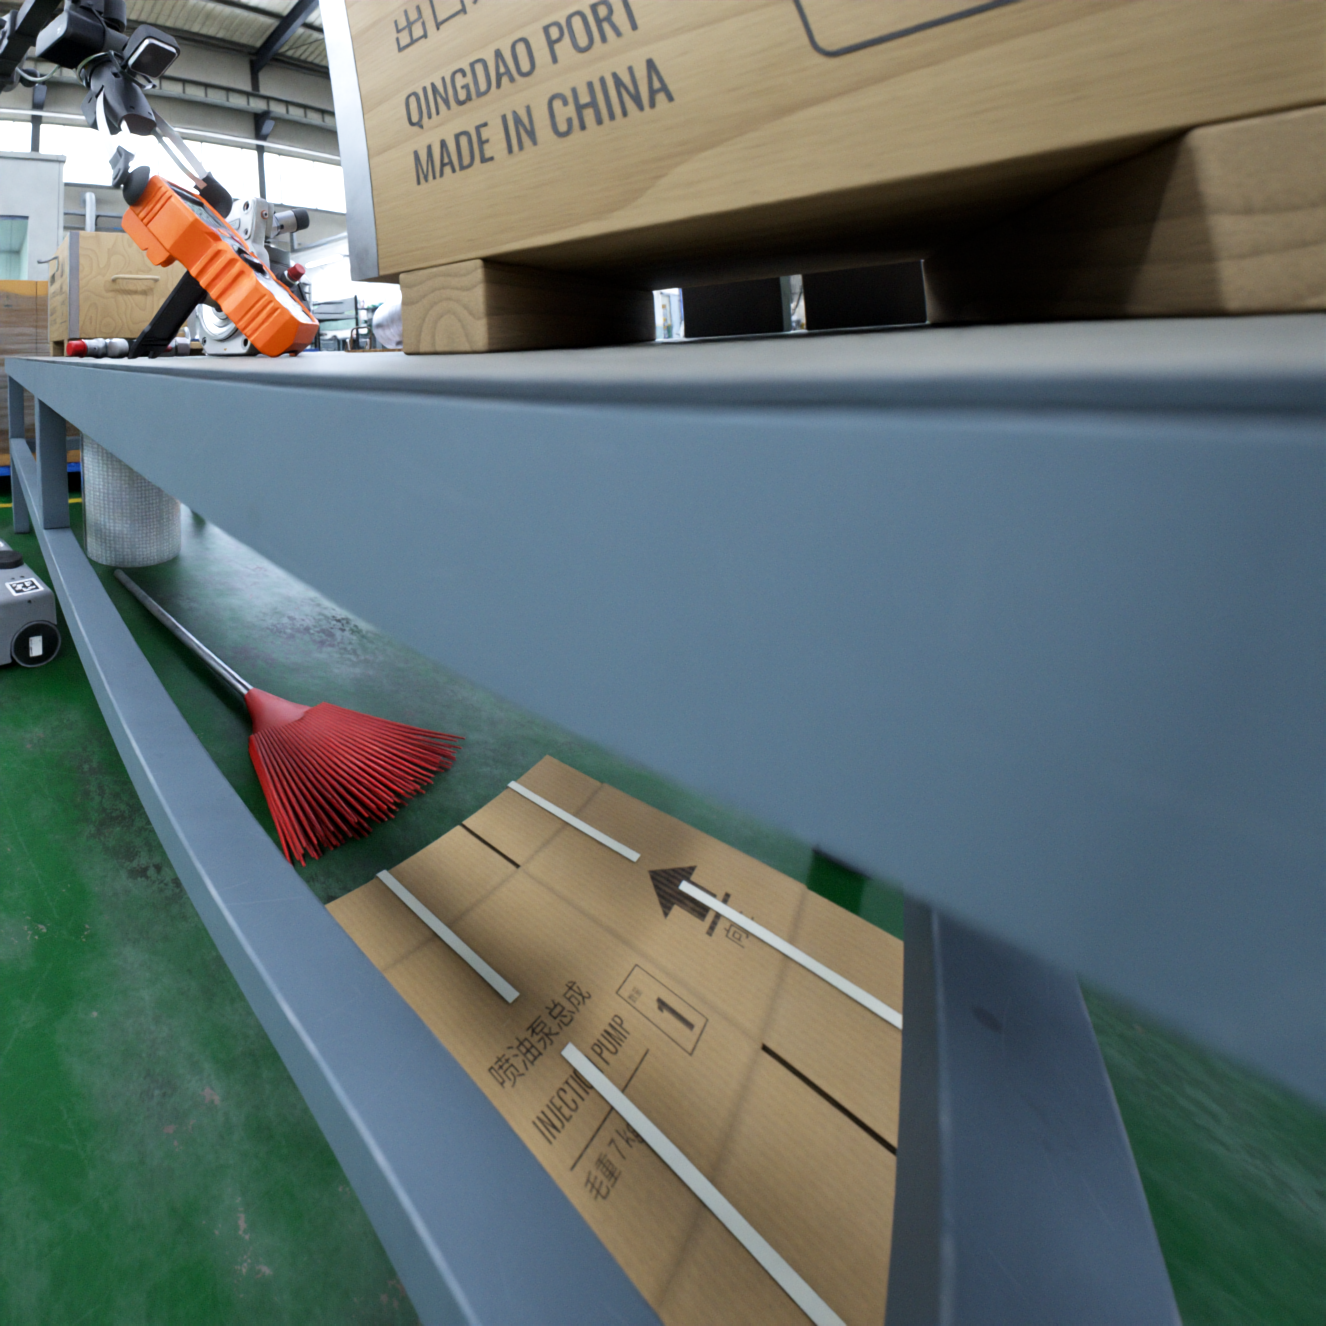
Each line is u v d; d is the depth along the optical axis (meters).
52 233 5.722
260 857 0.180
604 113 0.167
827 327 0.242
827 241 0.137
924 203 0.068
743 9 0.100
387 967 0.201
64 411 0.459
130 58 0.510
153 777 0.249
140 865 0.391
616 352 0.132
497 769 0.460
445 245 0.257
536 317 0.258
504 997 0.143
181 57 12.721
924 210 0.073
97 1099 0.124
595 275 0.289
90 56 0.559
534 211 0.206
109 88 0.527
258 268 0.447
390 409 0.091
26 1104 0.115
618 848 0.235
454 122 0.246
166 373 0.206
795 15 0.082
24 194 5.634
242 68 13.380
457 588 0.072
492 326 0.236
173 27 12.366
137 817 0.471
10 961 0.246
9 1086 0.126
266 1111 0.113
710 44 0.117
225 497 0.155
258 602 1.098
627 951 0.137
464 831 0.335
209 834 0.200
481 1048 0.113
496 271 0.242
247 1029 0.183
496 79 0.217
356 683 0.740
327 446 0.109
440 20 0.246
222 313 0.590
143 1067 0.151
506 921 0.211
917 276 0.161
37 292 2.164
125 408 0.264
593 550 0.051
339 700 0.699
